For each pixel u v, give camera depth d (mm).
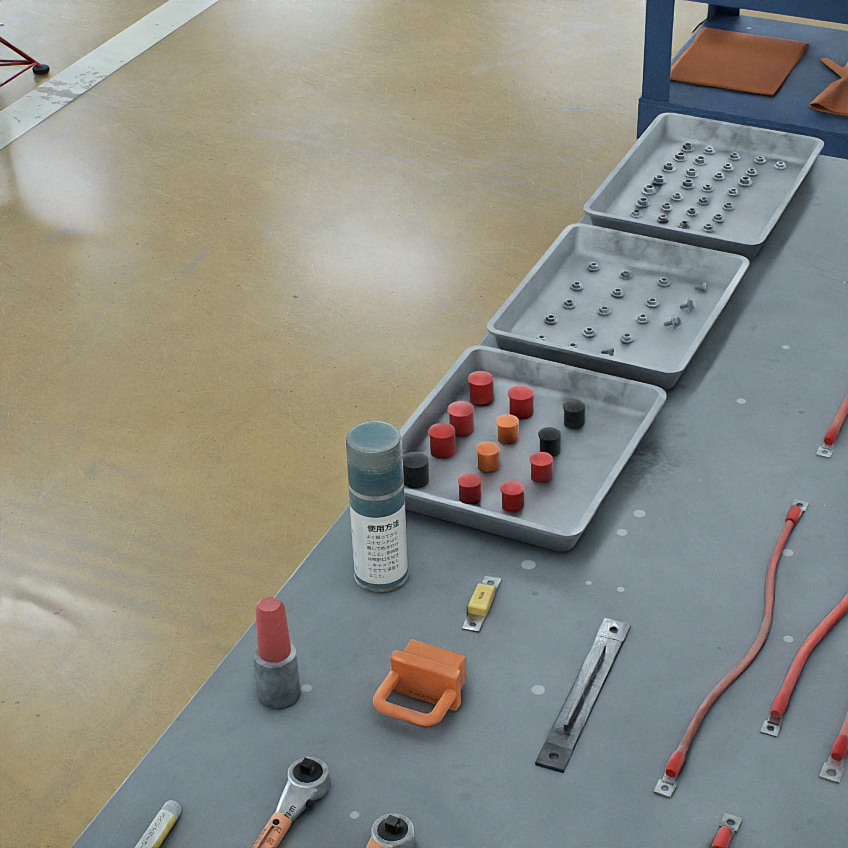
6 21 4682
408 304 3415
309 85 4281
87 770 2415
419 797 1397
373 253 3585
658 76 3577
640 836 1357
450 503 1655
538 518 1685
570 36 4486
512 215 3702
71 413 3137
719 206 2194
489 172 3869
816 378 1873
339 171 3894
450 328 3337
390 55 4418
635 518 1684
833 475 1731
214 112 4169
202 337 3336
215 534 2838
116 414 3130
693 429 1802
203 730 1465
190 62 4419
